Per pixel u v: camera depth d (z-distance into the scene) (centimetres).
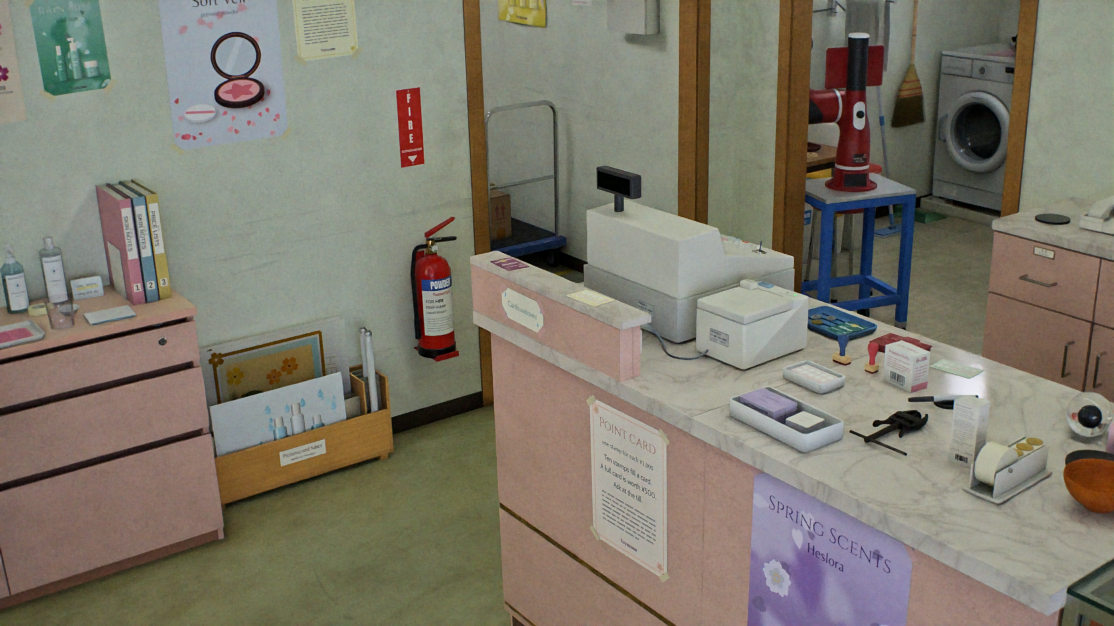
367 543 361.7
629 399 237.3
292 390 389.8
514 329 267.8
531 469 283.0
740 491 222.0
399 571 346.7
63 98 336.0
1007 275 350.9
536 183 619.9
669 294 255.9
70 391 328.1
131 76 345.6
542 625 295.7
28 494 324.0
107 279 357.4
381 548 358.9
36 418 320.0
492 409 451.3
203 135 363.0
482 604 330.1
